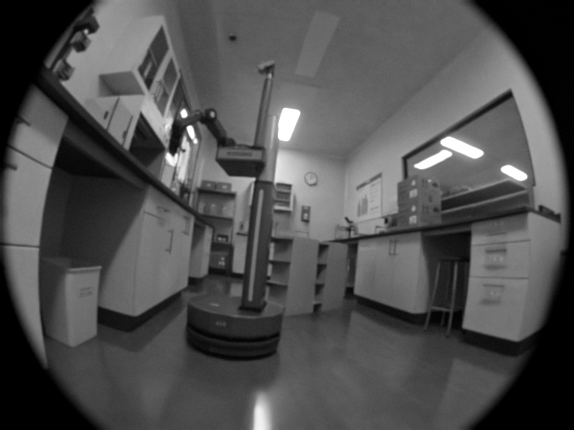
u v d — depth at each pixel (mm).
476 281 1233
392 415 598
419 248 1937
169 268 1716
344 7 1887
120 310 1081
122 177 930
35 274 385
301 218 5662
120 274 1111
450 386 715
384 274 2454
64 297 688
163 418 493
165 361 887
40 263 677
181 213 1943
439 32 1838
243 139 5557
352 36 2302
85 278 828
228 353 1036
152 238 1329
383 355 1206
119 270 1113
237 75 3279
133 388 597
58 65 505
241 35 2455
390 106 3586
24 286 335
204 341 1053
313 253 2396
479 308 1148
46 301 665
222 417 579
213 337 1076
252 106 4144
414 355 1156
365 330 1752
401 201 2253
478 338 1123
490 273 1124
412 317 1918
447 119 2506
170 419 499
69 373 495
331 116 4223
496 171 4884
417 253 1955
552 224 939
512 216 1004
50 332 650
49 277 681
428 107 2892
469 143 4035
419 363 1031
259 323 1104
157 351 965
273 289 2286
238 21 2217
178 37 2370
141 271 1179
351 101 3667
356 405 698
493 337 1000
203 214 4968
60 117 427
